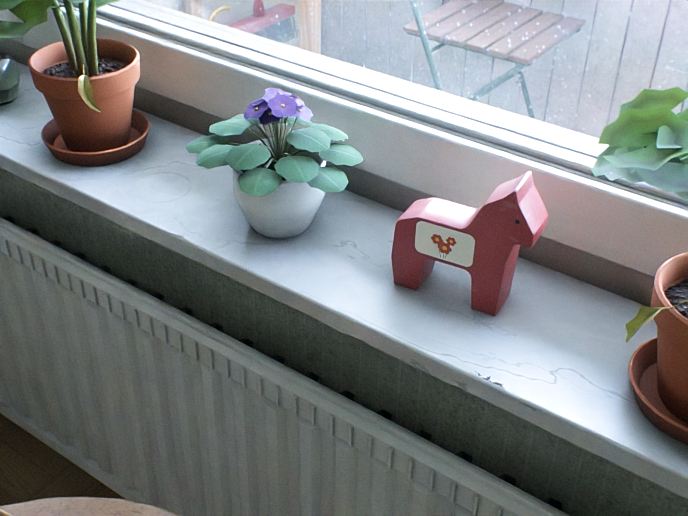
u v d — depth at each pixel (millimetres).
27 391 1407
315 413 965
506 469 951
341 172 848
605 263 854
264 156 836
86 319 1197
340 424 948
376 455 935
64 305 1216
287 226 890
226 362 1020
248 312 1102
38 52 1015
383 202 991
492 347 774
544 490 931
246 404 1046
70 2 938
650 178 569
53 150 1019
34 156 1041
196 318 1179
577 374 747
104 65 1024
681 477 662
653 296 674
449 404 958
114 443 1305
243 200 878
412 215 800
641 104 599
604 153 626
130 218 944
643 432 694
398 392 1000
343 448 964
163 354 1118
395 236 817
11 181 1305
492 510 863
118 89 984
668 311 646
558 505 885
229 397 1071
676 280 709
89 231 1239
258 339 1116
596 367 755
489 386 738
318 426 984
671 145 549
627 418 707
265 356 1011
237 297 1101
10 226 1208
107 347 1190
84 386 1277
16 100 1163
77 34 965
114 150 1012
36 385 1390
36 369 1367
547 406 716
